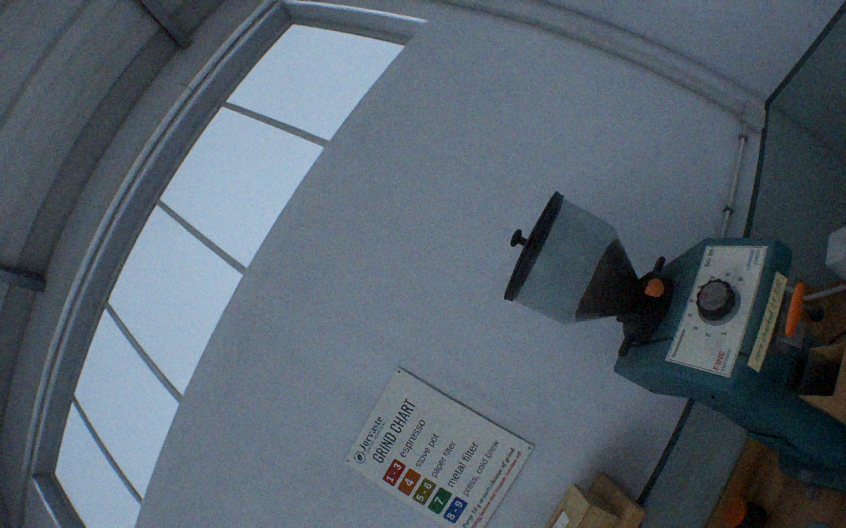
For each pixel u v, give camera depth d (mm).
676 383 499
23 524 954
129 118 1404
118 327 1258
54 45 851
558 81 1066
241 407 951
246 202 1285
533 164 1005
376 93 1147
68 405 1197
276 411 935
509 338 902
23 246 1097
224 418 950
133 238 1333
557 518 664
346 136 1117
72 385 1215
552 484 801
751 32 777
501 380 880
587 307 605
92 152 1320
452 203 1008
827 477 433
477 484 821
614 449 800
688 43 978
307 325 982
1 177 885
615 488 656
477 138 1049
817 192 856
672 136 971
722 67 968
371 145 1094
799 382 458
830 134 837
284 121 1358
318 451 894
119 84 1283
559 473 806
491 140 1041
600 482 743
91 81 1127
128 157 1246
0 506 959
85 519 1063
